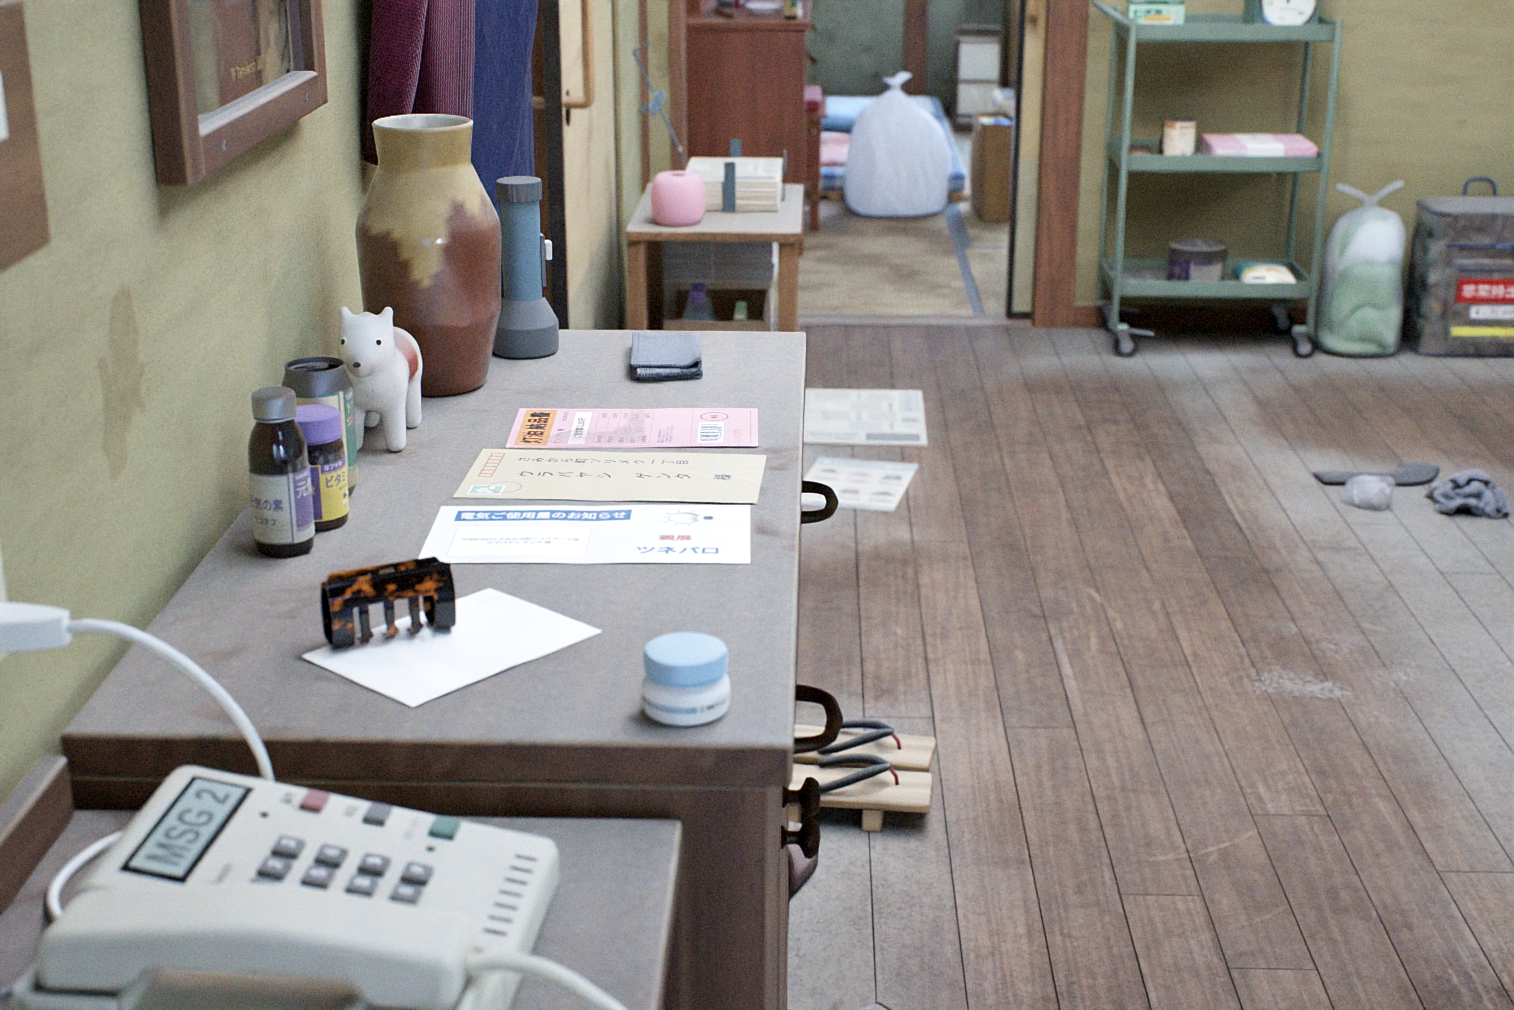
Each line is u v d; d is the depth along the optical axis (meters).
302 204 1.736
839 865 2.593
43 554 1.163
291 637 1.280
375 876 0.990
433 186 1.730
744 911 1.174
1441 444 4.302
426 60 1.974
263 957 0.875
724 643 1.273
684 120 5.125
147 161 1.334
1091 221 5.164
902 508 3.902
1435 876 2.571
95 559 1.247
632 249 3.991
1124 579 3.550
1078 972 2.358
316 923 0.883
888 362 4.917
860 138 6.607
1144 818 2.715
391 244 1.730
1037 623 3.358
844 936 2.431
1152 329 5.233
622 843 1.110
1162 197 5.138
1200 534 3.769
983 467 4.144
